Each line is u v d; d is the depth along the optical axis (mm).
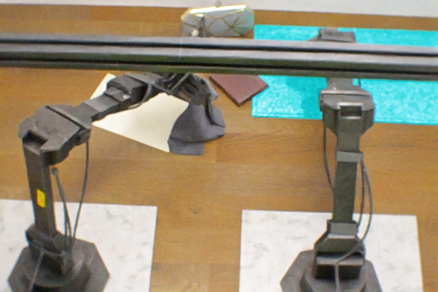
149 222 1934
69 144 1534
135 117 2123
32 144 1528
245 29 2259
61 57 992
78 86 2184
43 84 2188
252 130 2101
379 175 2022
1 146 2071
